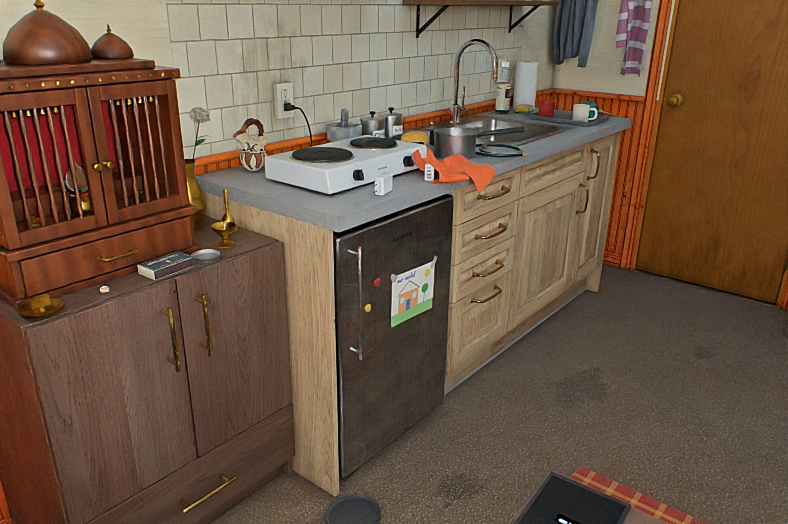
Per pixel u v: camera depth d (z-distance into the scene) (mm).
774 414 2428
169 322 1506
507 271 2537
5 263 1369
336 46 2329
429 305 2145
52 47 1376
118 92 1439
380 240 1853
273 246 1754
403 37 2601
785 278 3236
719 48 3130
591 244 3186
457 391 2543
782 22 2943
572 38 3444
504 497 2003
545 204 2661
